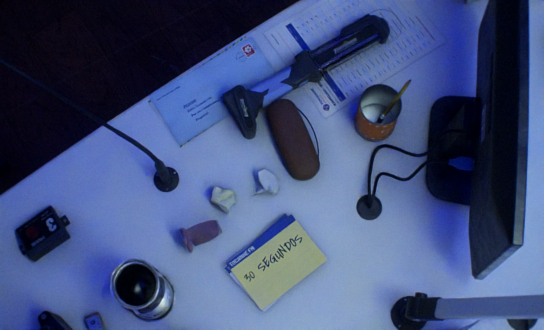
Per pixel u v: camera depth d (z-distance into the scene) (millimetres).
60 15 2406
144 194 1469
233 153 1490
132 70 2354
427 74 1534
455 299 1224
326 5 1572
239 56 1539
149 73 2351
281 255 1428
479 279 1346
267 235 1438
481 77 1329
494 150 1143
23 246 1409
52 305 1412
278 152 1491
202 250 1441
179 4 2413
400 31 1558
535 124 1508
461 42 1554
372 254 1440
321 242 1446
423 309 1285
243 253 1429
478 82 1361
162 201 1465
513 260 1436
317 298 1418
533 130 1505
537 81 1533
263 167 1483
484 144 1232
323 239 1447
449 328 1403
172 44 2377
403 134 1501
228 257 1438
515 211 1068
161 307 1393
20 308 1409
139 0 2418
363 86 1526
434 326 1404
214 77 1527
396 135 1501
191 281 1426
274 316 1409
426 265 1434
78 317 1406
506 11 1181
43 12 2410
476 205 1252
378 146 1486
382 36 1515
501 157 1121
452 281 1426
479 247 1246
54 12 2409
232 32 2387
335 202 1466
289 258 1427
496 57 1189
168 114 1507
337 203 1465
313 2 1575
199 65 1539
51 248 1428
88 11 2409
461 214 1460
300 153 1449
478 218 1221
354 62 1539
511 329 1401
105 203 1464
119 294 1309
